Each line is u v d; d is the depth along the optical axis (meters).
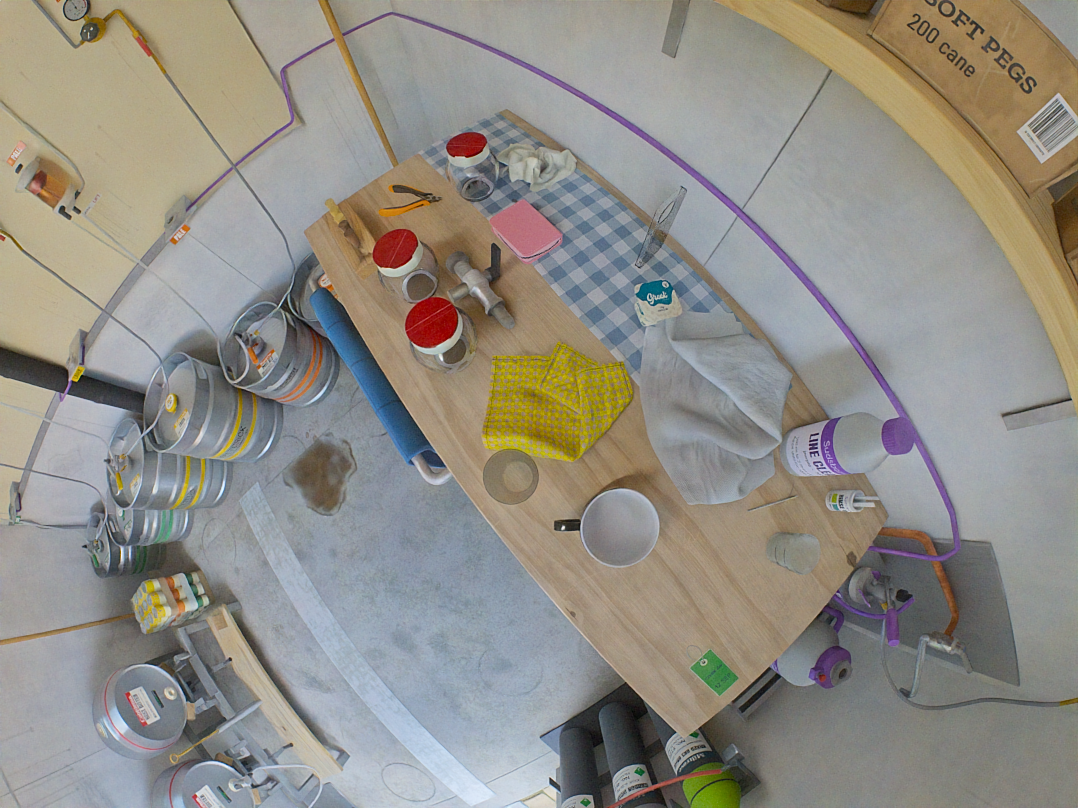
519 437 0.467
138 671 0.615
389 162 1.115
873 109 0.177
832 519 0.462
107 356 0.714
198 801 0.420
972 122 0.063
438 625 1.225
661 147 0.429
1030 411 0.163
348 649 1.188
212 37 0.348
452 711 1.138
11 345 0.321
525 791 1.037
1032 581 0.179
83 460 0.796
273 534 1.291
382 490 1.341
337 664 1.169
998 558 0.243
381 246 0.440
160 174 0.518
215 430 1.001
